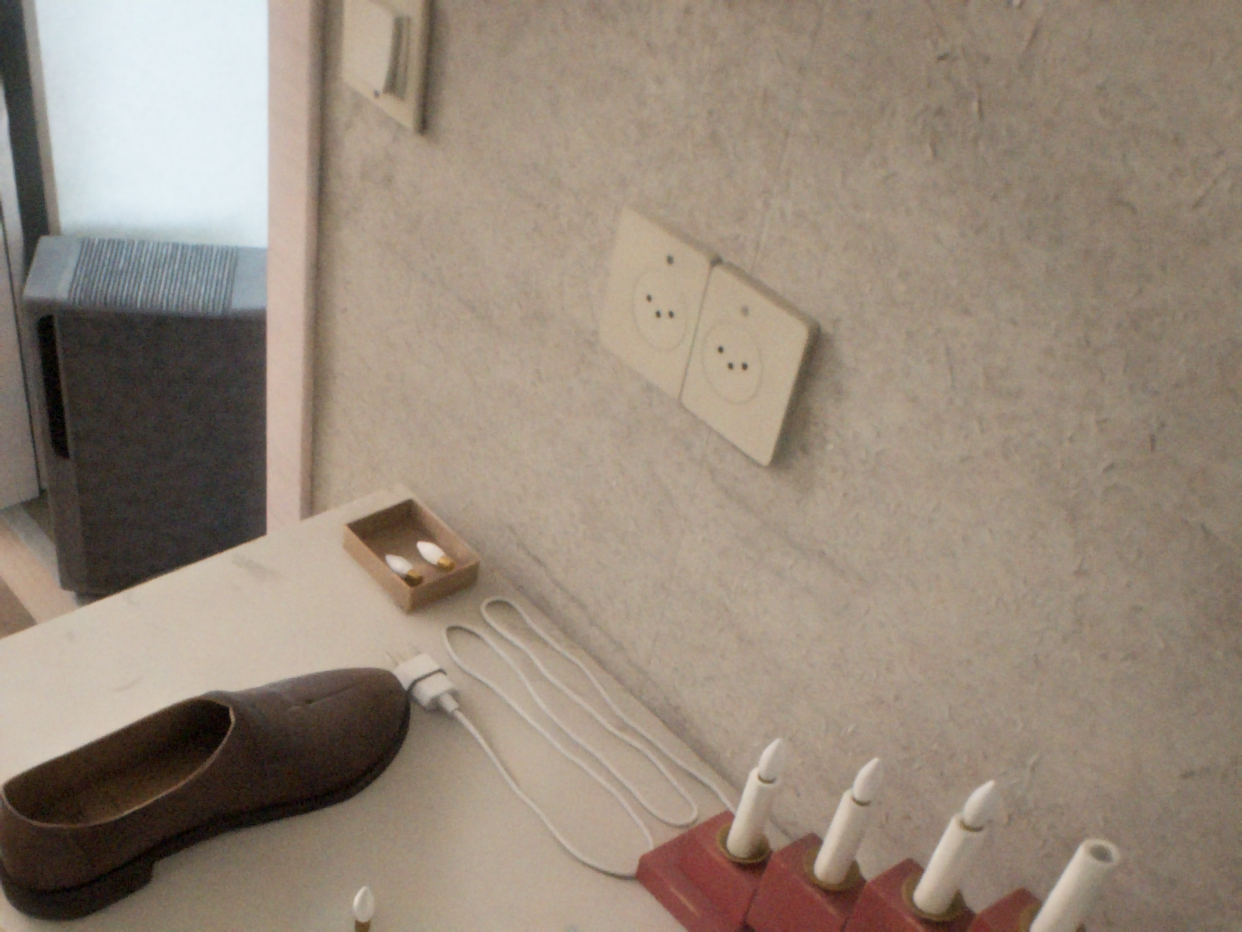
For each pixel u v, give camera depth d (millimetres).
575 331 989
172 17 2017
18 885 914
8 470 2385
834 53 751
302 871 963
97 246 2006
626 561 1040
